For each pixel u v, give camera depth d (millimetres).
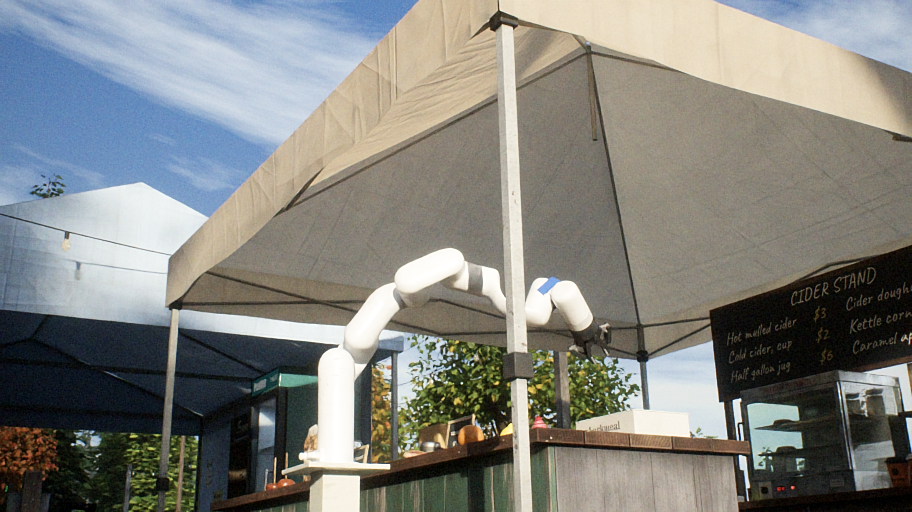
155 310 5922
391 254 5186
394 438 6502
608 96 4798
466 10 2464
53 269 5692
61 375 9944
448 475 2707
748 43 2765
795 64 2840
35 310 5576
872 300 4669
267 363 8399
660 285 5848
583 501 2330
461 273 2661
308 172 3271
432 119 4065
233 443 8309
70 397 9927
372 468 2498
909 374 4460
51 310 5620
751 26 2786
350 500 2507
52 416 9789
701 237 5275
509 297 2130
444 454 2648
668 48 2596
